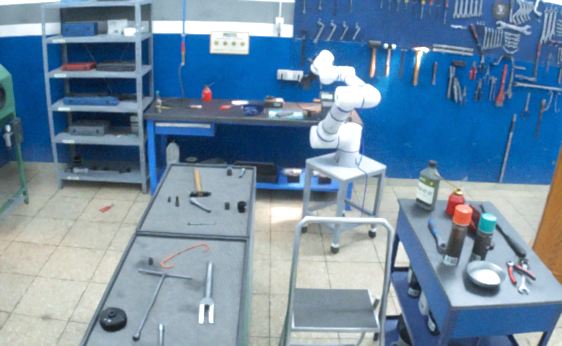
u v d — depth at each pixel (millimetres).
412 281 2137
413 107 4273
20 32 3902
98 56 4033
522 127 4365
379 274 3189
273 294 2931
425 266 1800
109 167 4270
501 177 4548
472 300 1498
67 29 3624
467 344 1818
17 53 3981
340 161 3334
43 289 2751
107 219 3652
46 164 4432
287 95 4229
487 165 4526
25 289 2724
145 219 1859
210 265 1563
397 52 4064
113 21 3692
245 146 4419
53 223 3517
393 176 4553
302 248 3458
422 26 3969
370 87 2757
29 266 2956
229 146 4416
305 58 4078
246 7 3904
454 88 4179
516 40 3979
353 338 2582
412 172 4540
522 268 1645
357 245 3534
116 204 3899
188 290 1460
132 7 3868
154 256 1622
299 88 4205
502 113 4304
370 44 3975
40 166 4439
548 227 3053
